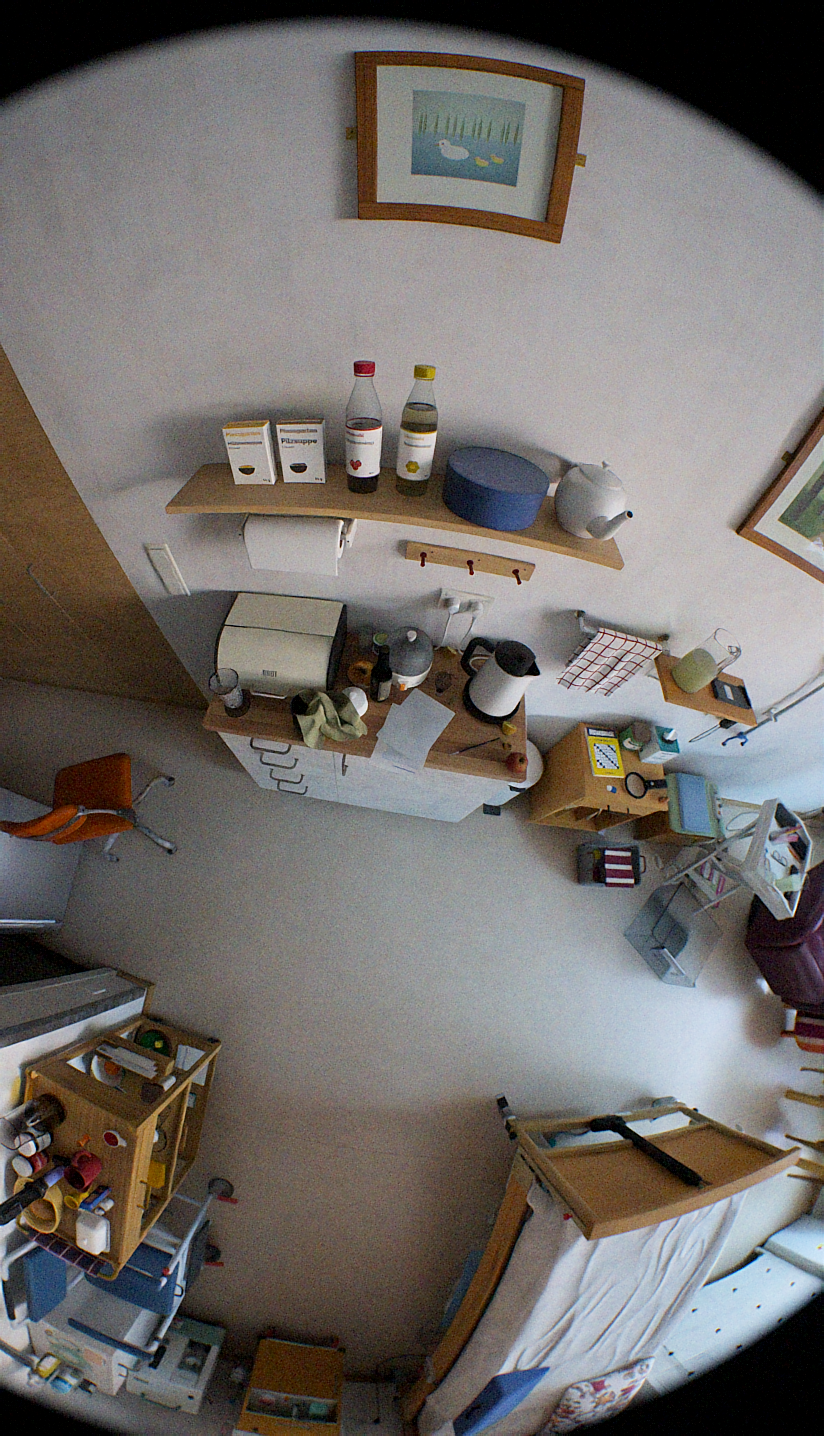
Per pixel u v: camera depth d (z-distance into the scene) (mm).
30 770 1959
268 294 381
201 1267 685
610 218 158
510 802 1818
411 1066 1319
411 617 1089
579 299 295
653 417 417
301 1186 1062
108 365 490
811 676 738
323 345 463
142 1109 716
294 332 444
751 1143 507
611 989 1388
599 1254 425
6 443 635
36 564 1093
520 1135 965
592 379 405
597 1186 606
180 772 1934
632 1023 1299
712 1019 1226
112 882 1686
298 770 1404
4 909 1193
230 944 1569
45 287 307
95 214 202
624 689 1133
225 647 1040
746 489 437
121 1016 1218
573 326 338
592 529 521
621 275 233
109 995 1204
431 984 1475
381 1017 1421
